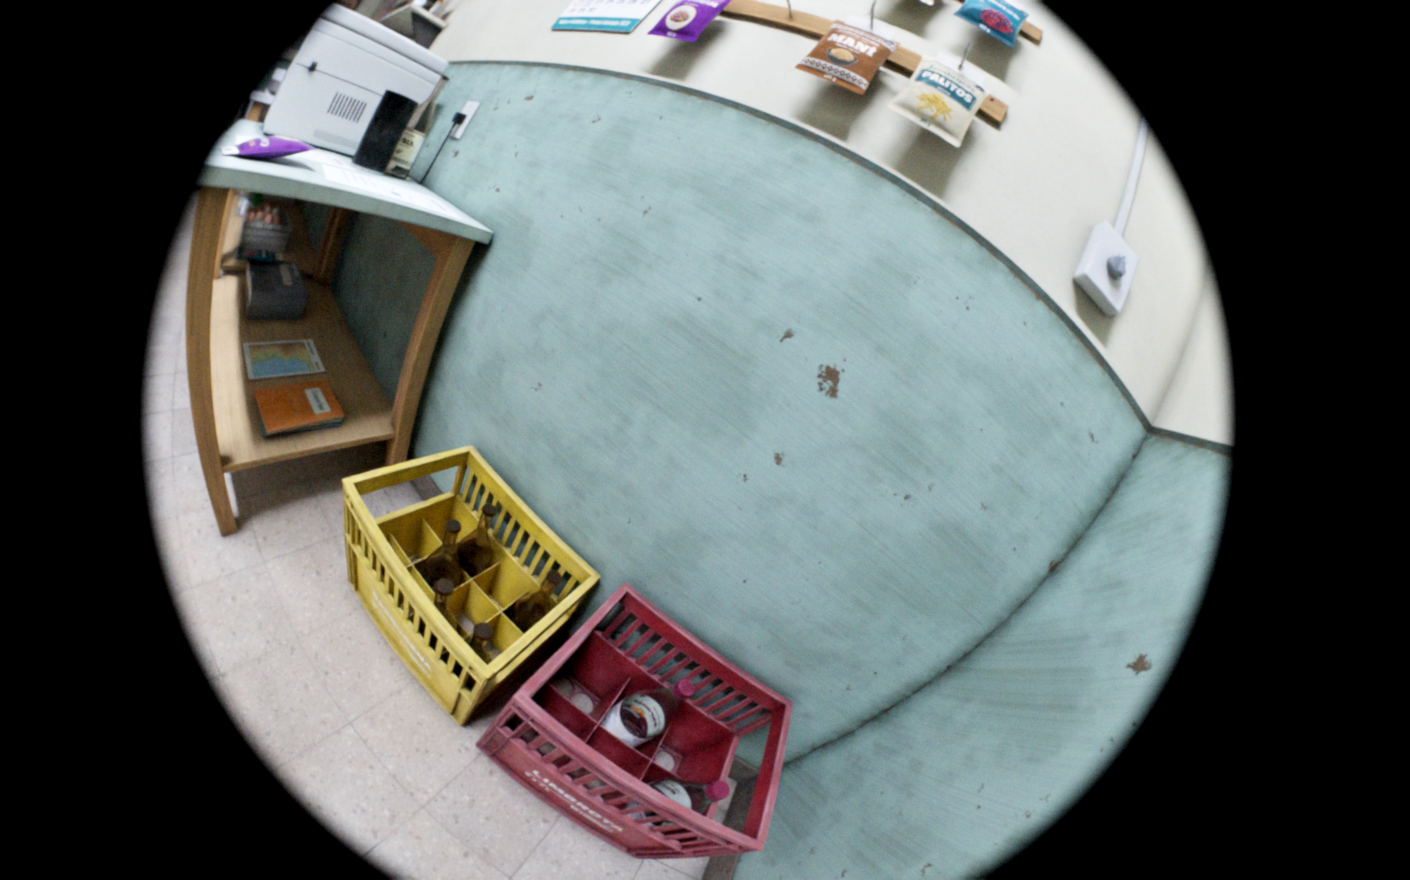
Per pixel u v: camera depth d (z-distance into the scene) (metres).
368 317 0.907
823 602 0.522
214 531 0.332
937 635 0.458
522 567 0.710
